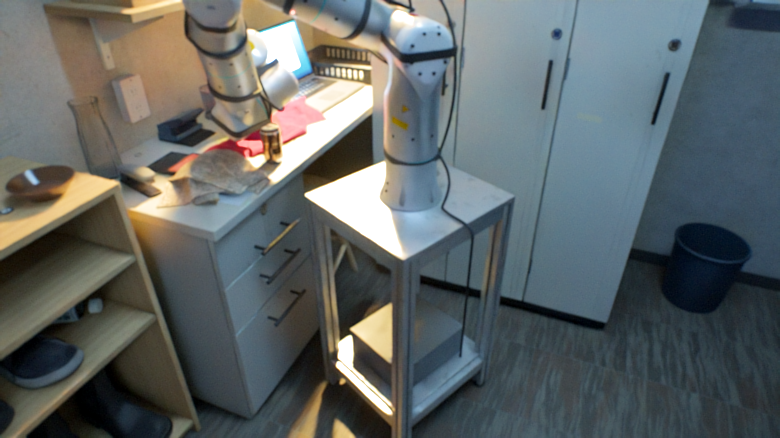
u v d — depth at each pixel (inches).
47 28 46.41
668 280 76.95
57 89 48.46
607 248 64.61
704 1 47.73
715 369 66.83
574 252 66.74
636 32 51.16
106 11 42.96
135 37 55.22
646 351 69.42
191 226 44.54
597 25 52.18
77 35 49.17
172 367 53.08
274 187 51.02
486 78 59.43
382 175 53.09
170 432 55.65
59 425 49.65
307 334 67.38
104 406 54.32
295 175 54.32
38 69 46.44
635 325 73.54
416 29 38.40
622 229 62.52
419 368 56.36
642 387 64.41
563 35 53.90
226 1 33.50
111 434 55.42
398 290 43.97
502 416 60.86
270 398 62.98
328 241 52.48
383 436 58.63
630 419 60.54
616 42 52.31
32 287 41.18
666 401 62.66
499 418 60.63
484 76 59.40
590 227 64.03
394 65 40.79
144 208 46.87
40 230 36.02
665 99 53.27
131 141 57.59
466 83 60.66
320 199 48.99
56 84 48.27
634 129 55.99
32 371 40.95
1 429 37.27
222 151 50.98
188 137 59.43
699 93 69.93
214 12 34.28
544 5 53.13
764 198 73.59
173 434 56.39
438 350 57.75
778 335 71.92
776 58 64.61
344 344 62.65
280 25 71.74
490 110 61.23
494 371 66.52
